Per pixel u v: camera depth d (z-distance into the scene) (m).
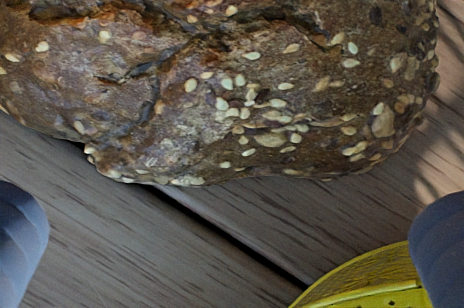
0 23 0.219
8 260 0.095
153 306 0.249
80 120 0.222
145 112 0.218
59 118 0.224
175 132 0.217
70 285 0.244
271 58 0.208
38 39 0.211
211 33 0.205
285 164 0.236
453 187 0.259
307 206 0.252
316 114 0.220
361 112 0.224
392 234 0.257
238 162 0.234
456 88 0.256
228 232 0.252
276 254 0.253
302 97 0.217
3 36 0.219
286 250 0.253
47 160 0.240
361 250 0.256
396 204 0.257
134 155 0.225
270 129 0.223
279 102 0.216
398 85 0.226
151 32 0.202
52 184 0.241
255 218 0.250
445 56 0.254
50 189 0.241
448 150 0.257
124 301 0.247
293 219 0.252
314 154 0.232
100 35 0.204
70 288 0.244
